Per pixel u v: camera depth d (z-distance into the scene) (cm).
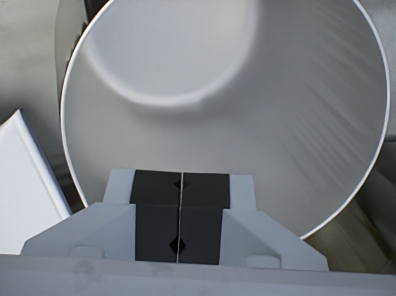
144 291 10.9
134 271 11.3
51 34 30.8
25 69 31.1
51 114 32.0
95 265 11.5
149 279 11.1
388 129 35.1
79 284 10.9
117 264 11.5
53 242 13.3
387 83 21.3
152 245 15.3
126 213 14.6
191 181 15.8
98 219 14.1
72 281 11.0
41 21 30.5
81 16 20.7
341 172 23.5
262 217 14.6
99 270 11.3
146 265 11.5
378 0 32.7
